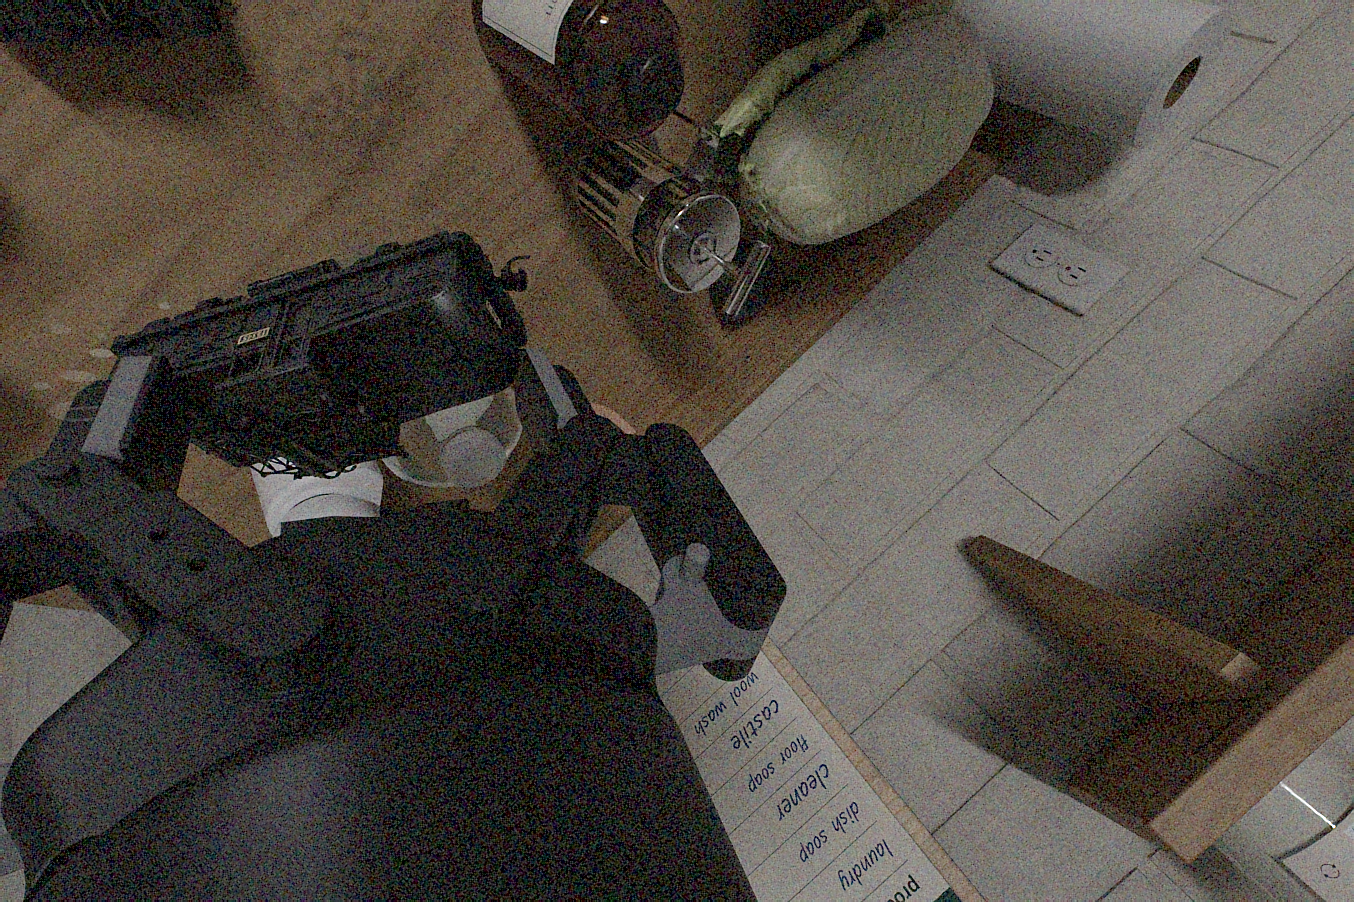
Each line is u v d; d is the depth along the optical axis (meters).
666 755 0.068
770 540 0.650
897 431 0.644
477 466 0.354
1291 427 0.513
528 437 0.168
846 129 0.473
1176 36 0.499
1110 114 0.551
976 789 0.504
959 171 0.713
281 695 0.078
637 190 0.425
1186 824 0.286
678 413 0.734
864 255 0.719
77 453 0.102
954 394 0.635
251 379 0.129
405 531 0.105
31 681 1.078
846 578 0.609
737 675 0.121
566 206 0.509
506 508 0.107
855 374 0.688
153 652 0.080
